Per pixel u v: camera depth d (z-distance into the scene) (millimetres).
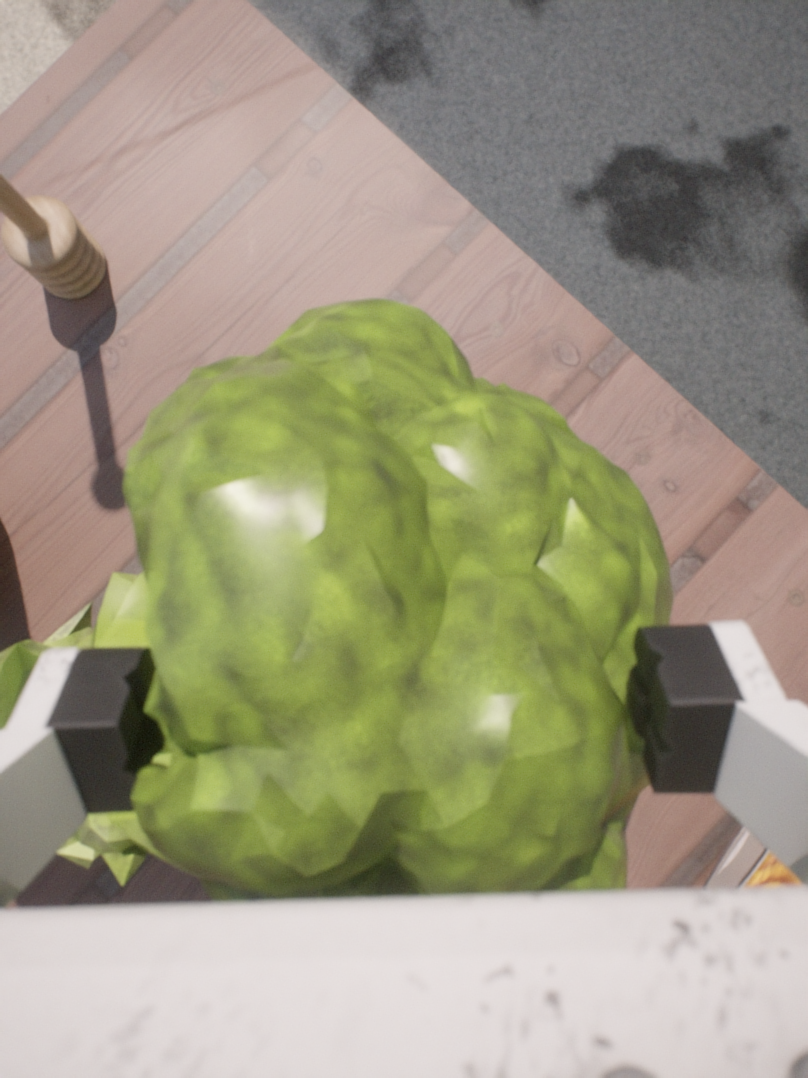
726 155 1103
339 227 256
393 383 138
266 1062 68
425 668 112
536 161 1106
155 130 259
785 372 1078
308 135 258
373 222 256
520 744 111
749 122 1106
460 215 256
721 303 1087
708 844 239
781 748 103
